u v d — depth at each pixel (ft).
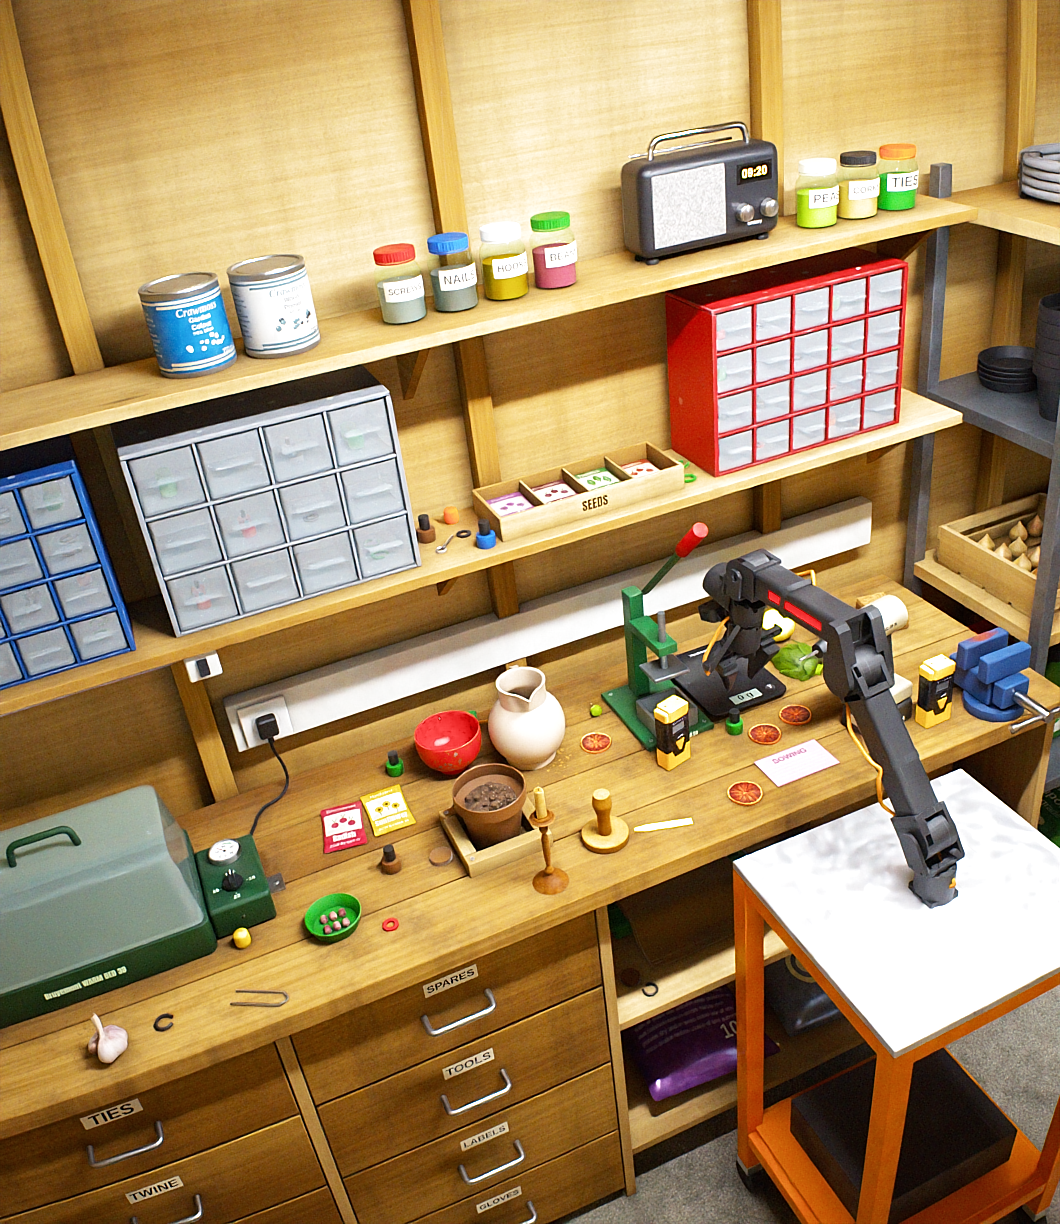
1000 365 7.408
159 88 5.100
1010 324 7.651
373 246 5.825
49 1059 5.207
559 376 6.586
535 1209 7.022
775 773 6.415
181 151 5.263
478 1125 6.407
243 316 5.188
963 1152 6.270
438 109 5.531
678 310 6.358
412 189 5.778
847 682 5.381
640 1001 6.690
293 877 6.125
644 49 5.936
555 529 6.187
